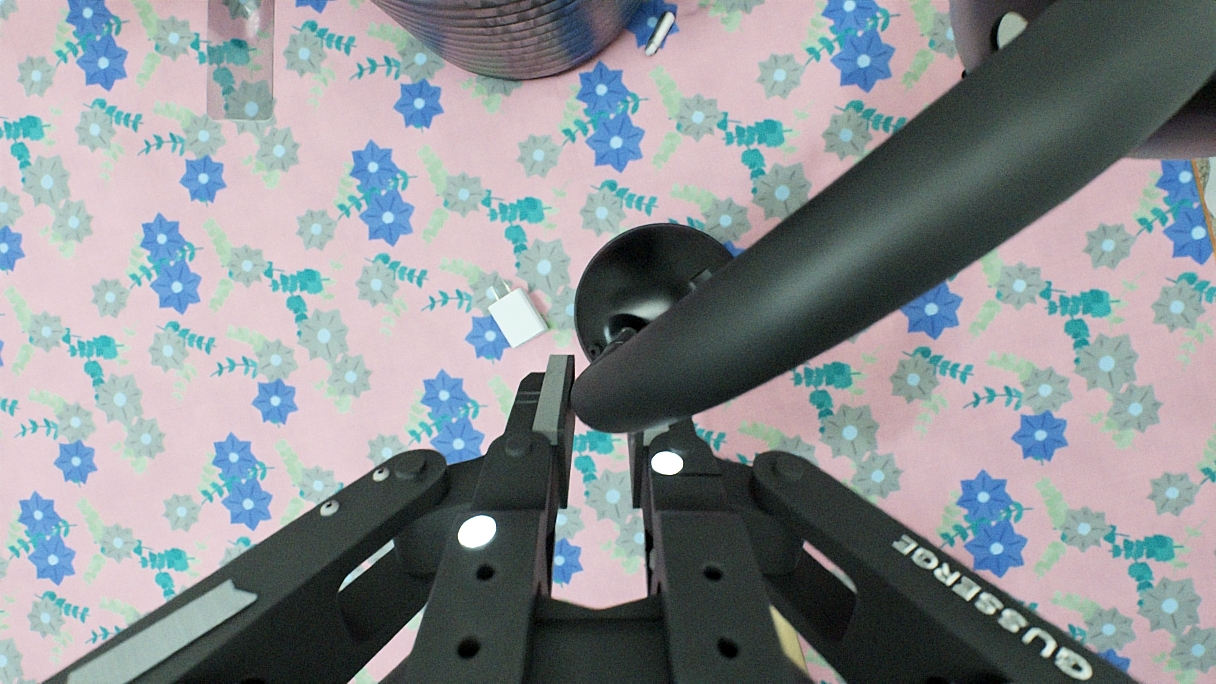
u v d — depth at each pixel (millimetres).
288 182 431
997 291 397
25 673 476
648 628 56
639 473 98
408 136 422
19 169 447
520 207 419
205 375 446
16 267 453
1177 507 397
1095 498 401
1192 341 389
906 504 411
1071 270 392
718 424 418
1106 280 391
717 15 399
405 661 54
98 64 437
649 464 85
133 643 53
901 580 62
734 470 88
